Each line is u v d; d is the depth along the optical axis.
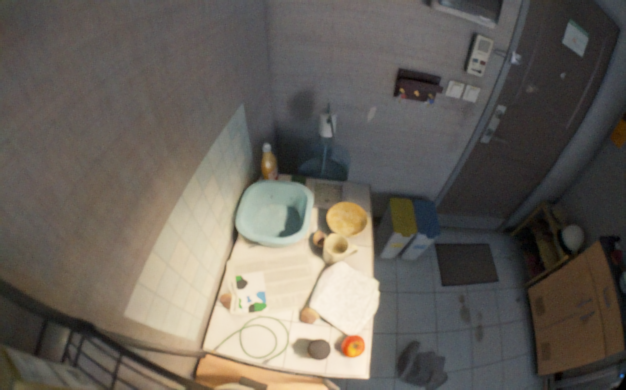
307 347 0.550
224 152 0.711
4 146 0.109
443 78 0.922
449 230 1.764
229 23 0.574
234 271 0.757
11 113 0.111
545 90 0.761
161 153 0.413
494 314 1.215
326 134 1.023
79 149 0.223
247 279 0.739
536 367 0.800
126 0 0.224
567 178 1.093
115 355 0.258
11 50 0.086
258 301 0.688
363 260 0.786
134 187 0.346
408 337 1.218
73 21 0.154
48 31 0.125
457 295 1.374
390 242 1.429
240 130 0.818
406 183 1.472
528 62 0.708
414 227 1.338
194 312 0.569
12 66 0.095
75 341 0.184
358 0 0.753
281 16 0.852
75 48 0.175
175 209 0.480
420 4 0.705
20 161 0.133
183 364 0.481
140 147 0.350
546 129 0.914
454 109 1.023
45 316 0.129
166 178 0.439
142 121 0.344
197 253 0.591
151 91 0.351
